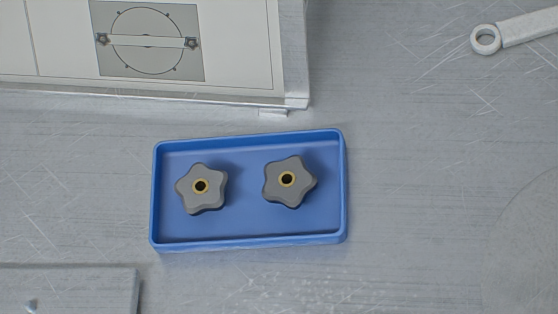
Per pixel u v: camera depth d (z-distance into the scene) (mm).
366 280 909
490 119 945
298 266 923
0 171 1004
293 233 932
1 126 1022
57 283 932
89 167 990
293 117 976
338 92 978
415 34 988
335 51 995
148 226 959
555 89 946
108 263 952
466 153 937
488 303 874
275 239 914
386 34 993
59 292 929
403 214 926
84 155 996
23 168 1001
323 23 1008
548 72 953
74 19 975
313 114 974
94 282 927
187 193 933
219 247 928
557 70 953
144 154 986
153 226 939
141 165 983
